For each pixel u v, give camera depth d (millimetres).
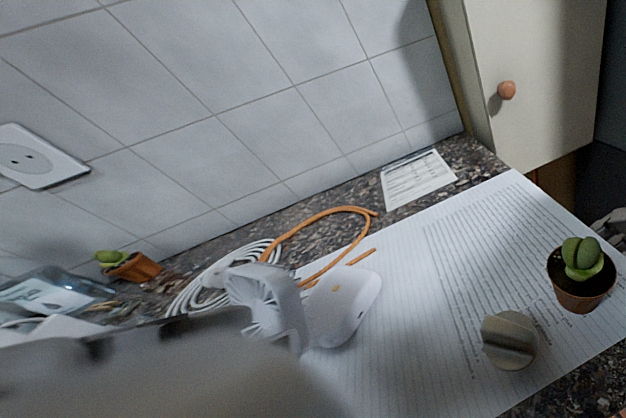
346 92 464
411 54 469
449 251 306
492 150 542
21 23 296
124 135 384
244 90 408
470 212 354
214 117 413
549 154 592
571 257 170
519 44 416
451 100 549
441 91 530
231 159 456
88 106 354
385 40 441
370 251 340
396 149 566
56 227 416
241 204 507
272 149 472
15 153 347
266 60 397
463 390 189
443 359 211
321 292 279
